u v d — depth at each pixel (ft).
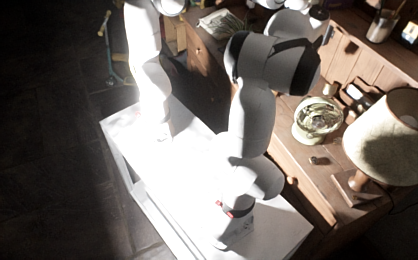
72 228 6.037
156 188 3.832
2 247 5.733
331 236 3.870
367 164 2.814
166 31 9.787
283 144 4.089
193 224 3.541
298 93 2.016
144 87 3.370
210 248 3.366
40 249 5.741
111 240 5.916
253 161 2.629
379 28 3.337
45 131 7.651
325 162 3.922
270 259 3.317
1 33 10.434
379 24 3.315
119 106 8.352
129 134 4.360
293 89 1.991
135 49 3.161
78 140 7.507
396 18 3.329
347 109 4.313
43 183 6.671
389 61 3.258
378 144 2.679
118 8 11.688
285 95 4.751
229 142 2.432
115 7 11.983
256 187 2.577
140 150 4.180
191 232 3.477
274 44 1.980
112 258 5.692
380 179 2.794
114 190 6.649
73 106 8.273
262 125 2.080
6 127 7.677
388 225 4.980
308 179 3.761
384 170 2.731
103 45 10.240
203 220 3.549
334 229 3.754
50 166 6.971
